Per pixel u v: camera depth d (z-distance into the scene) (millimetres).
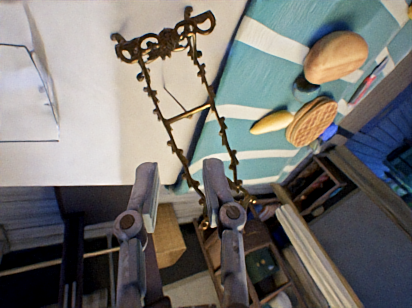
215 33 335
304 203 2890
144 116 393
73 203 904
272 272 1784
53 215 1304
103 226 1647
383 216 2162
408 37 570
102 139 389
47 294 1349
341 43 389
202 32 196
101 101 336
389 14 470
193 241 2230
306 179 2906
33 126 318
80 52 275
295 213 971
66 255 837
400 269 2028
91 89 315
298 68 471
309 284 1953
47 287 1371
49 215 1288
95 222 1082
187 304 1756
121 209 1097
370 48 530
